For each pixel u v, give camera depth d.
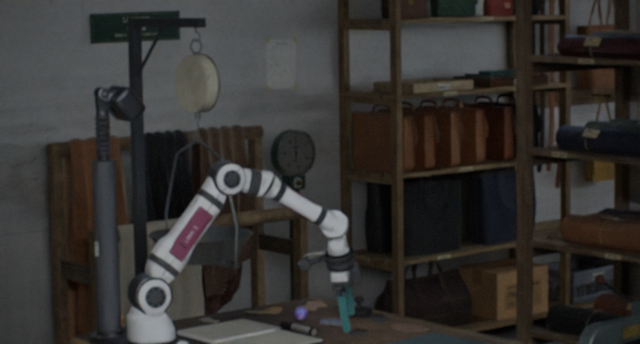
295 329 4.337
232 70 7.388
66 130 6.867
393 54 7.454
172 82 7.188
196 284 6.737
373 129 7.695
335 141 7.804
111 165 3.463
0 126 6.665
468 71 8.322
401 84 7.479
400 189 7.528
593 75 8.686
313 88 7.693
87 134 6.935
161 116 7.167
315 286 7.800
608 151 5.670
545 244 5.870
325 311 4.622
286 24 7.560
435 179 8.237
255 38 7.455
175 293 6.663
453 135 7.759
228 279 7.208
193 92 4.068
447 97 8.243
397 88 7.465
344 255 3.635
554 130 8.766
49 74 6.792
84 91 6.907
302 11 7.613
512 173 8.098
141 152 4.327
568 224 5.846
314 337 4.283
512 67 8.471
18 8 6.670
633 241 5.588
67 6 6.818
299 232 7.068
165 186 6.946
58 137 6.845
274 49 7.526
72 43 6.850
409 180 7.781
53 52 6.795
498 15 8.038
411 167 7.607
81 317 6.730
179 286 6.684
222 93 7.364
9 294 6.755
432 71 8.164
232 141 7.178
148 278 3.428
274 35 7.522
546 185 8.761
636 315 3.541
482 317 8.173
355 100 7.706
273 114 7.556
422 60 8.115
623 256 5.577
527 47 5.851
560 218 8.294
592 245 5.780
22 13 6.684
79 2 6.853
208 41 7.292
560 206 8.287
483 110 7.860
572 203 8.906
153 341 3.426
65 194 6.750
